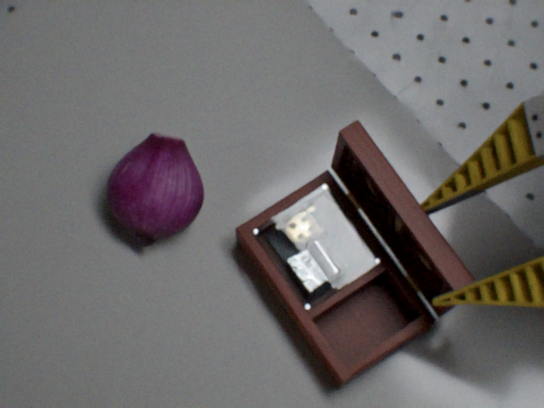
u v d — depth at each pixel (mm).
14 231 1015
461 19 1064
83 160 1030
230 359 990
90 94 1044
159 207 965
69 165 1029
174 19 1061
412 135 1038
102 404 981
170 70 1050
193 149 1033
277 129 1038
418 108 1044
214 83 1047
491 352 993
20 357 989
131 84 1047
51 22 1060
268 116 1041
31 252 1010
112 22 1060
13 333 994
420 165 1031
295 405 982
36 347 992
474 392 985
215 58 1053
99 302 1001
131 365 989
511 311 1002
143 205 965
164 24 1060
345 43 1058
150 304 1001
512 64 1055
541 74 1053
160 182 964
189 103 1043
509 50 1058
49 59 1052
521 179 1030
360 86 1048
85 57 1052
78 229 1015
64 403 981
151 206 964
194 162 1030
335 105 1043
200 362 990
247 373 988
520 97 1047
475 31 1062
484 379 988
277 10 1064
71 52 1053
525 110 837
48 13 1062
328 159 1032
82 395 982
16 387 984
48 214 1018
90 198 1022
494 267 1010
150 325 997
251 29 1060
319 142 1035
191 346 993
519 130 849
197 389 984
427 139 1037
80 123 1038
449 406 983
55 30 1058
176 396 983
